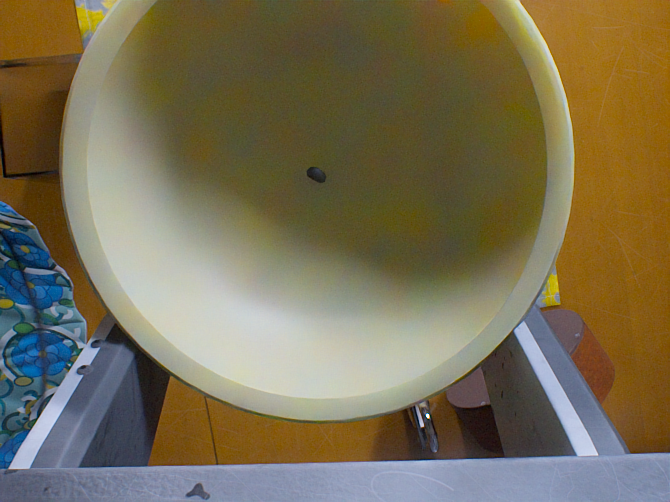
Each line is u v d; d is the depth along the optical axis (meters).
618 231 0.471
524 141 0.107
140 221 0.112
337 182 0.128
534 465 0.065
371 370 0.112
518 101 0.105
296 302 0.126
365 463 0.065
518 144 0.109
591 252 0.471
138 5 0.097
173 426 0.467
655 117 0.466
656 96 0.465
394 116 0.123
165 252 0.115
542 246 0.104
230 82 0.119
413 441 0.475
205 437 0.468
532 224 0.106
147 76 0.107
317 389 0.109
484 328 0.106
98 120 0.101
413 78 0.120
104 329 0.109
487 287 0.111
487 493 0.062
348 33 0.117
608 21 0.461
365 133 0.125
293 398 0.107
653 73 0.464
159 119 0.113
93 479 0.064
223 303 0.119
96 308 0.460
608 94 0.464
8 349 0.454
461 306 0.114
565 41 0.460
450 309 0.115
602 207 0.469
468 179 0.120
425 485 0.063
